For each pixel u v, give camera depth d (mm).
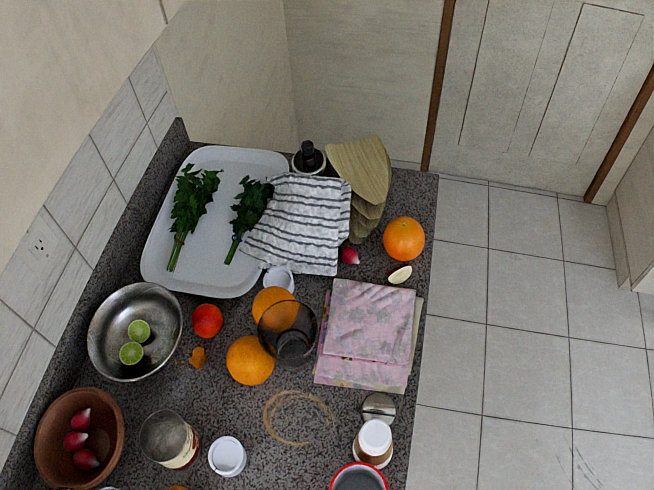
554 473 1448
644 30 1400
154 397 742
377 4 1574
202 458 687
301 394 740
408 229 820
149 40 348
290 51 1812
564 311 1782
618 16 1386
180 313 749
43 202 264
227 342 794
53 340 711
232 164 1022
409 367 746
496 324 1768
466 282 1877
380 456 607
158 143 966
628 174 1845
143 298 805
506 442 1520
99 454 681
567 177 2021
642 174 1716
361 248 891
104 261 811
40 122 250
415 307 800
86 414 684
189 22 1010
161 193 981
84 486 602
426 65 1729
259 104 1581
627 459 1448
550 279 1866
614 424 1520
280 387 748
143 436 638
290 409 727
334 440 698
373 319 795
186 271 873
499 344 1722
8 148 229
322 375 752
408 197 956
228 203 960
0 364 596
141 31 335
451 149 2063
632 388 1587
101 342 757
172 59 969
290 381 753
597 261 1902
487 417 1573
